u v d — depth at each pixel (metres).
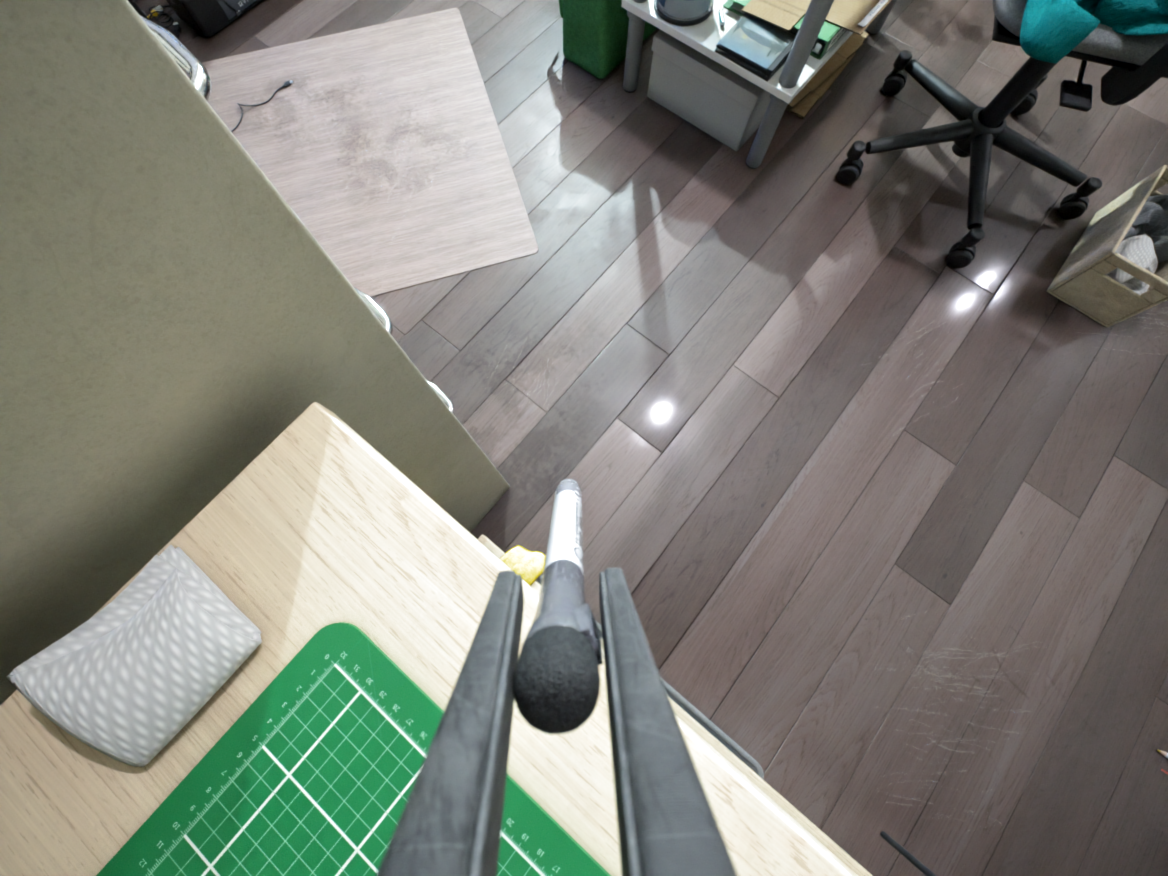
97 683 0.232
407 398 0.454
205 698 0.247
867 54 1.372
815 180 1.253
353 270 1.178
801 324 1.140
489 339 1.129
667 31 1.115
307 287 0.282
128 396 0.238
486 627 0.085
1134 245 1.082
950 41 1.386
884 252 1.194
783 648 0.947
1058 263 1.185
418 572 0.274
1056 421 1.074
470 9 1.421
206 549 0.277
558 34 1.394
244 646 0.251
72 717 0.229
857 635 0.953
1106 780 0.885
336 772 0.244
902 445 1.059
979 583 0.980
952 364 1.112
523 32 1.397
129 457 0.260
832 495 1.029
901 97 1.329
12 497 0.224
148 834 0.237
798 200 1.236
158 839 0.236
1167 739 0.903
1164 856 0.854
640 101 1.326
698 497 1.028
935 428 1.070
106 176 0.178
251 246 0.239
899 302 1.155
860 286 1.168
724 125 1.242
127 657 0.236
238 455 0.324
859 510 1.020
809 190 1.245
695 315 1.146
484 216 1.220
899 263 1.185
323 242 1.200
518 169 1.263
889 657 0.942
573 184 1.250
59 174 0.168
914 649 0.946
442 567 0.274
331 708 0.252
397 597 0.270
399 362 0.406
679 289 1.165
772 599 0.972
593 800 0.243
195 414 0.276
